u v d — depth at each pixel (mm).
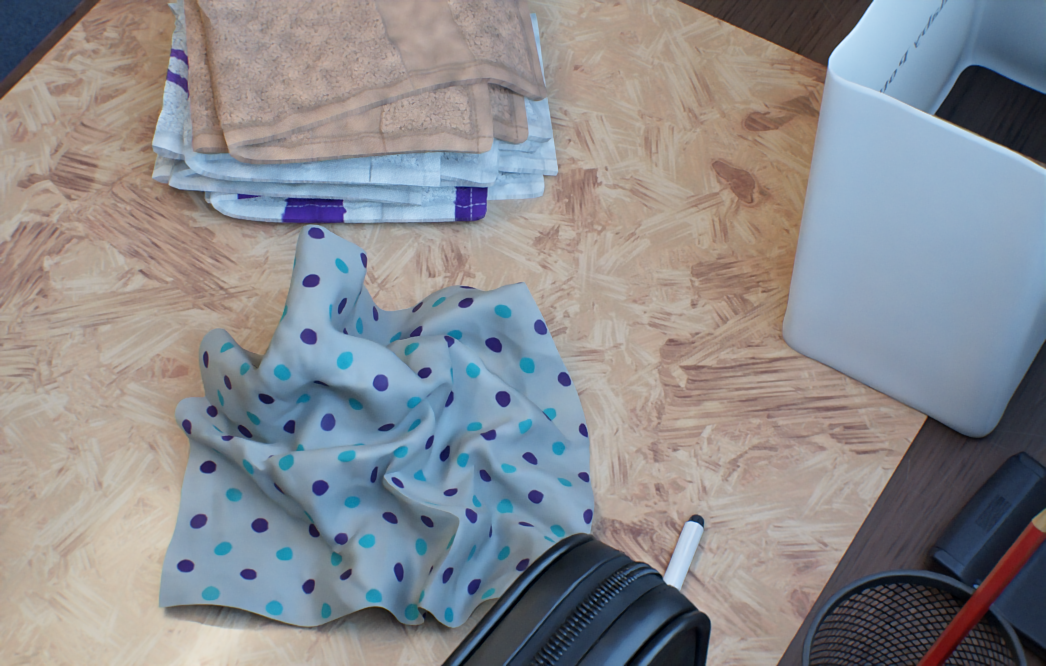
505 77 939
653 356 907
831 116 768
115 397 900
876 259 822
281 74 923
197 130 912
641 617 534
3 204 962
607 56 1008
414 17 941
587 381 900
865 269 832
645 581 549
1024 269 772
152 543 858
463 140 915
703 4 1028
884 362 876
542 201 957
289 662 826
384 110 916
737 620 834
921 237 795
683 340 912
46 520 865
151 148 979
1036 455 877
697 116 985
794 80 997
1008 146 973
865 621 834
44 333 919
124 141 982
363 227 950
